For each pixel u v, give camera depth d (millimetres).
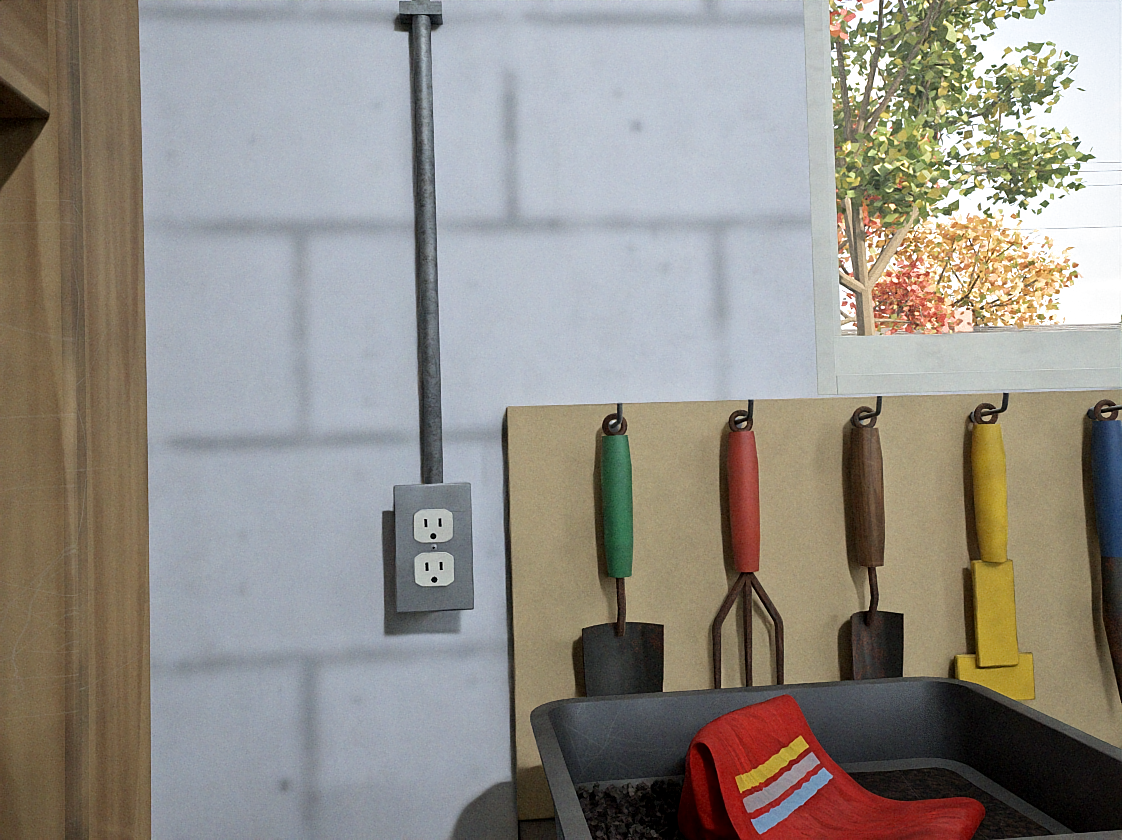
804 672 876
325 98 876
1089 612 902
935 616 889
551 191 892
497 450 878
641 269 897
